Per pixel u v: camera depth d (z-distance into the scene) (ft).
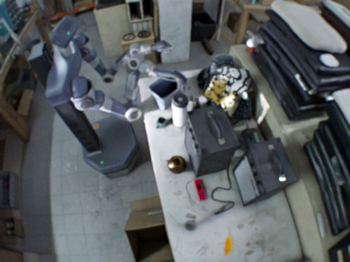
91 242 4.760
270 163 2.308
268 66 3.344
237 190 3.051
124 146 5.483
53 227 4.882
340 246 1.634
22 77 7.830
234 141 2.478
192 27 8.446
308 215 2.333
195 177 3.128
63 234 4.801
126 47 7.110
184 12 6.419
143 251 4.192
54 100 2.598
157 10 6.211
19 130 5.861
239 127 3.663
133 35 7.178
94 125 5.810
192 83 4.231
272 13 2.799
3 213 4.421
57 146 6.375
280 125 3.024
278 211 2.809
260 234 2.636
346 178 1.759
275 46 2.898
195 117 2.672
